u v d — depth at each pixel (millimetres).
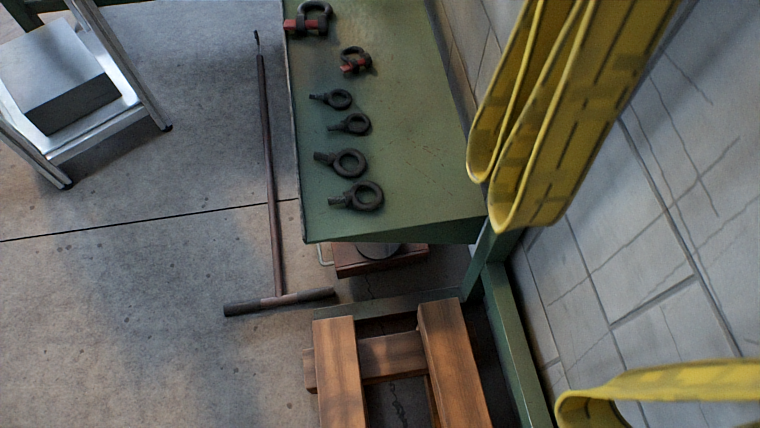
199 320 1263
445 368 943
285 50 1077
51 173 1385
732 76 381
